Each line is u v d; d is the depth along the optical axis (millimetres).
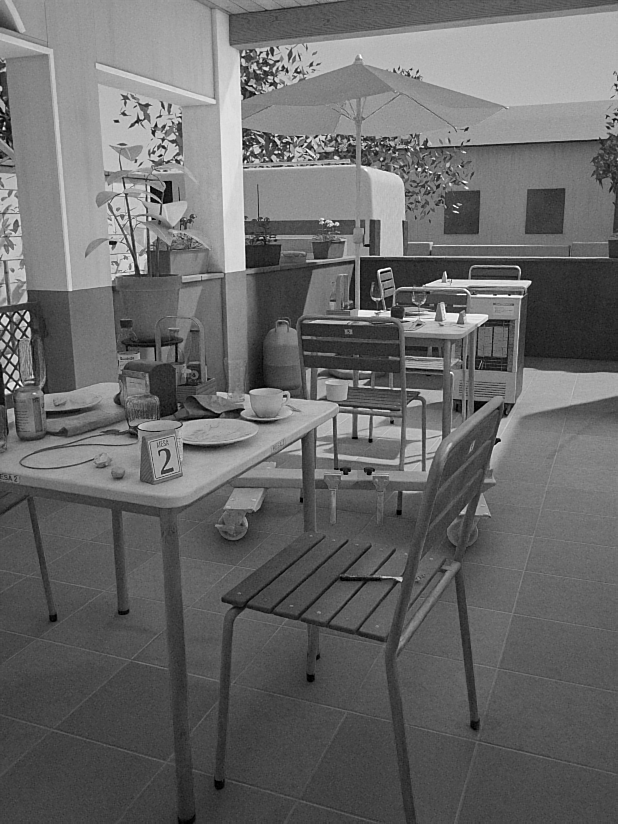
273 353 5429
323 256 6980
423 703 1958
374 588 1620
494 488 3560
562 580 2631
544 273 6951
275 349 5415
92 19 3622
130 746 1805
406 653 2189
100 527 3133
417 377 6203
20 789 1669
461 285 6059
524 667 2114
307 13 4586
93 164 3712
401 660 2153
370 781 1684
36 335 3652
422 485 3072
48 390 3734
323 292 6798
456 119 6186
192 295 4683
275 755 1770
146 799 1636
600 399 5364
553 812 1591
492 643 2237
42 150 3491
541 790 1653
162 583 2633
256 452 1594
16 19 3165
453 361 4341
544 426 4654
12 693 2015
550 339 7059
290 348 5417
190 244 4837
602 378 6100
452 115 6102
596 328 6890
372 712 1924
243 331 5307
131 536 3039
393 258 7418
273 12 4661
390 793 1648
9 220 6612
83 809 1610
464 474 1500
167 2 4193
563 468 3846
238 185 5069
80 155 3618
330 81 5461
